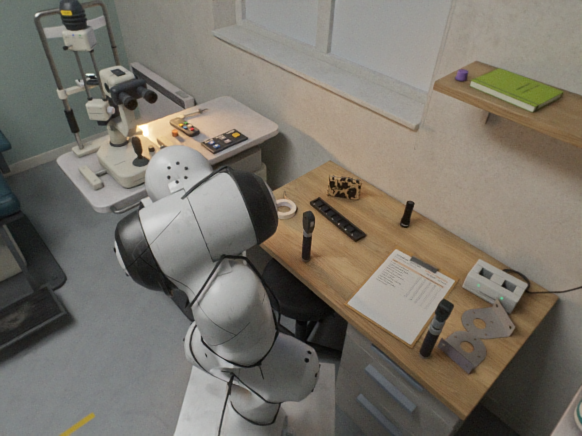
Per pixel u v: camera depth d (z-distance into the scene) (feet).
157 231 1.689
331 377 3.617
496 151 4.179
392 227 5.027
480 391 3.549
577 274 4.101
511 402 5.507
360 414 5.166
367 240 4.861
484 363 3.738
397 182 5.344
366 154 5.541
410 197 5.289
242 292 1.757
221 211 1.729
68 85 9.577
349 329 4.484
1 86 8.704
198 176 1.946
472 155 4.395
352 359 4.718
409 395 4.164
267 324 1.967
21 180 9.574
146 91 4.338
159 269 1.705
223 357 2.040
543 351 4.786
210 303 1.737
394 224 5.067
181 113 6.488
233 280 1.771
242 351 1.954
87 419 5.690
